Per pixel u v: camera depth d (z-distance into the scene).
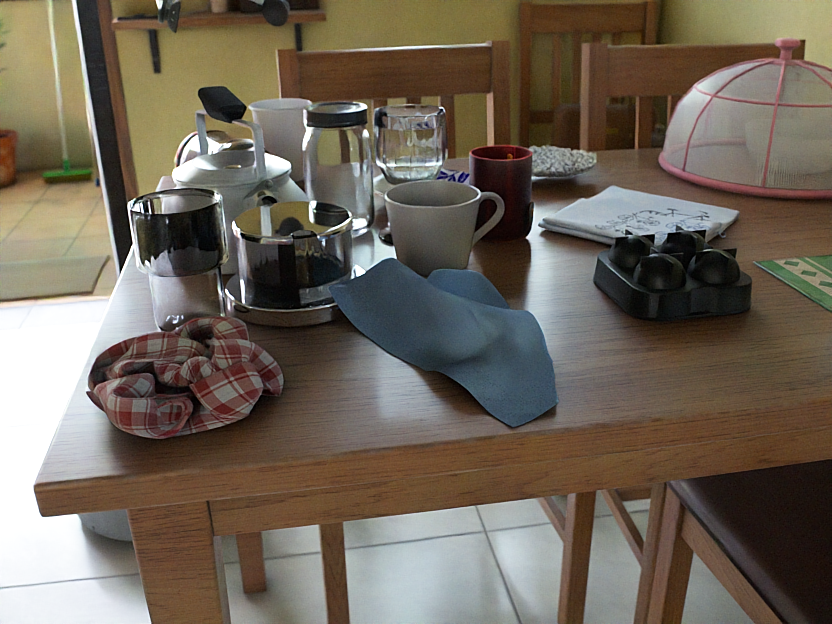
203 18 2.053
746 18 2.030
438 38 2.405
